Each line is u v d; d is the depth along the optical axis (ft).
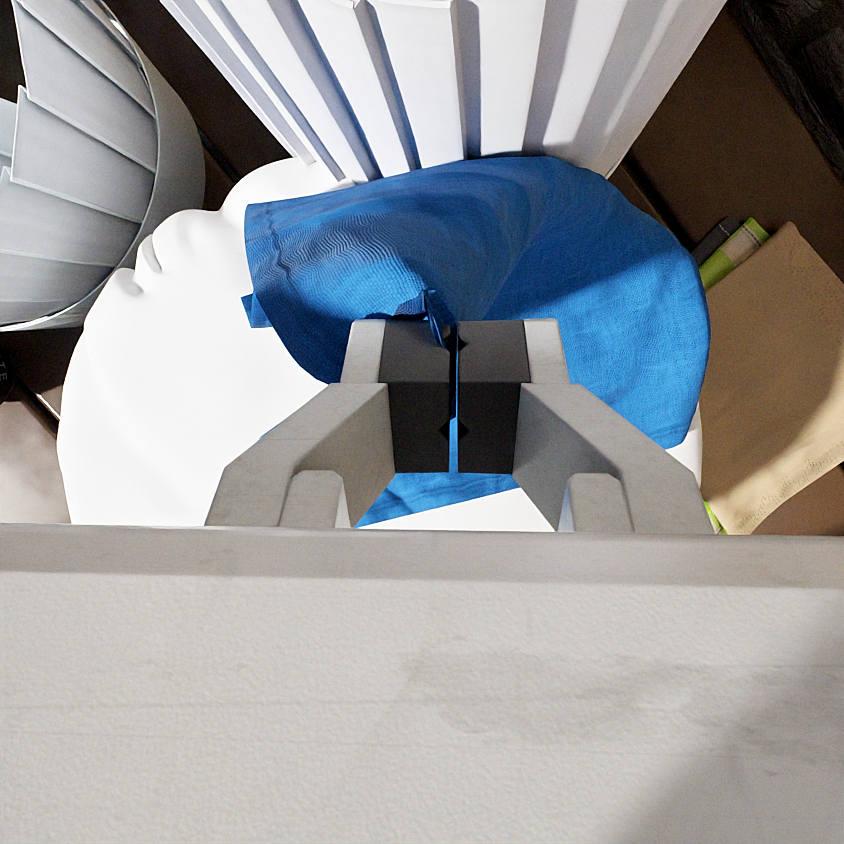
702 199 1.392
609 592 0.173
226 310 0.811
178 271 0.819
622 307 0.805
